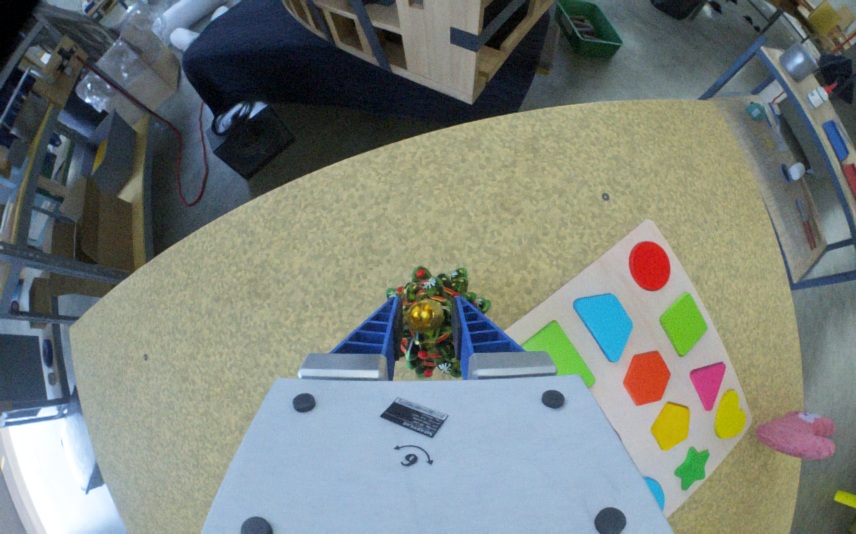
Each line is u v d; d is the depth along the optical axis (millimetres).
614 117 310
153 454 265
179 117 1265
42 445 990
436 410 76
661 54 1355
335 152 1246
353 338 120
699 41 1399
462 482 57
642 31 1371
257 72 901
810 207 699
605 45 1217
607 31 1260
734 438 275
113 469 256
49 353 855
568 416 74
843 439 1167
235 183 1229
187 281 285
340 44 736
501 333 125
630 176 303
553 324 276
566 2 1235
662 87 1325
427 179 298
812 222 713
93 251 714
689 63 1361
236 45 763
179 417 271
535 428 71
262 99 955
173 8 1044
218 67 844
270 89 1025
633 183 303
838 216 1326
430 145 301
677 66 1351
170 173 1232
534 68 781
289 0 654
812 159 1184
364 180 297
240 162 1127
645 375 274
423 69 682
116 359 273
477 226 295
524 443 67
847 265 1291
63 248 680
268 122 1067
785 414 284
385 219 294
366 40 654
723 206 305
